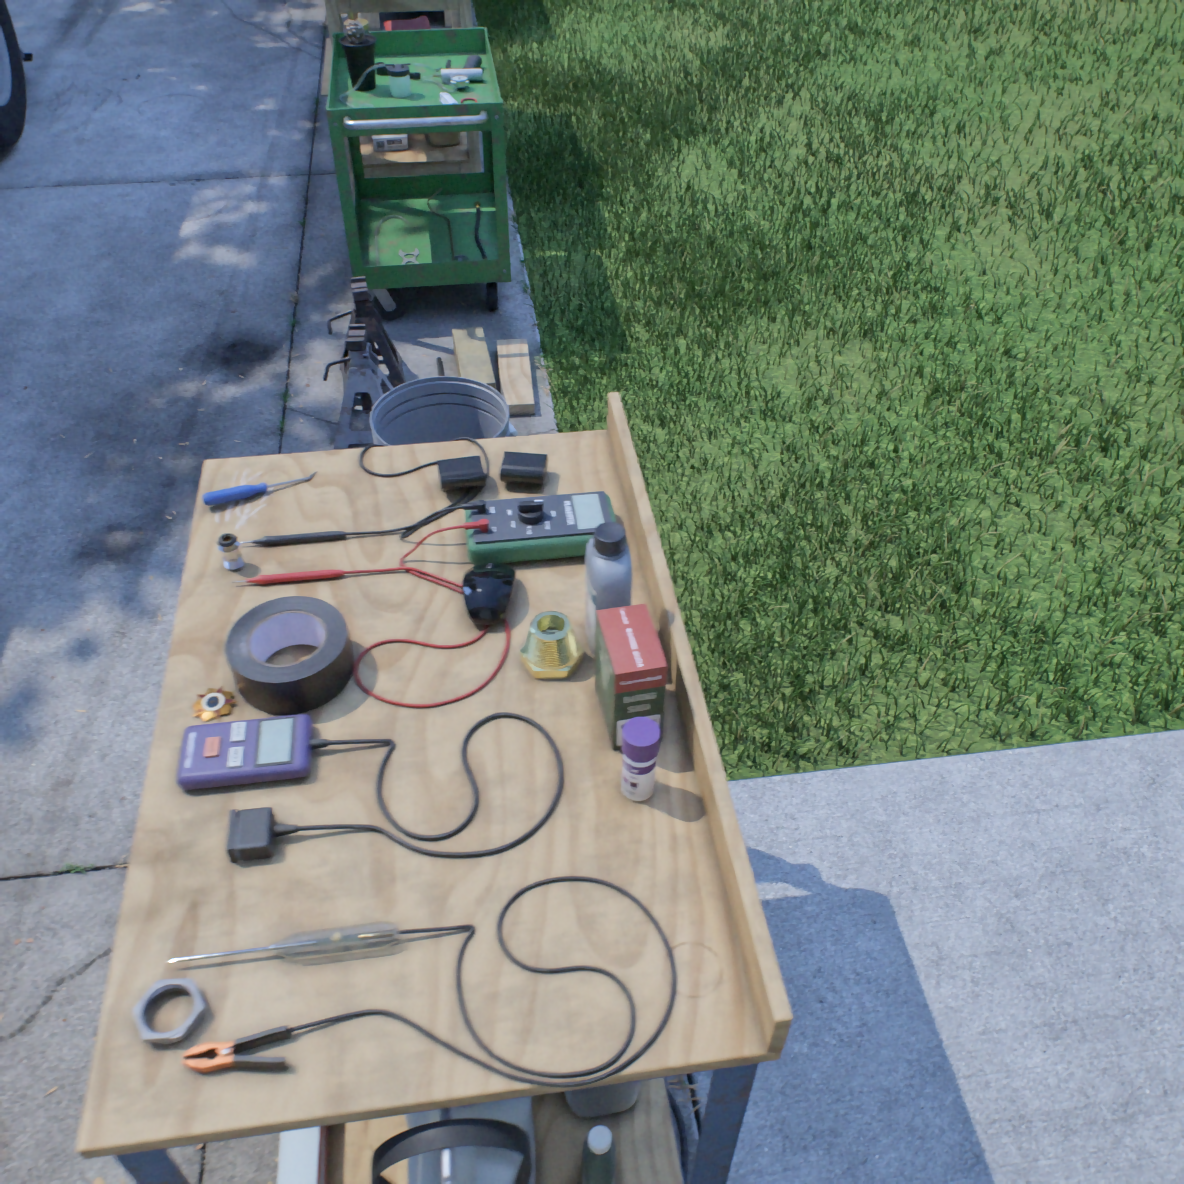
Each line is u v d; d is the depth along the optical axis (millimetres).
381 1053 892
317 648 1214
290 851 1026
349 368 2807
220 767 1069
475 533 1298
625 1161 1438
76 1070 1724
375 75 3159
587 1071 880
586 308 3420
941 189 4096
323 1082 874
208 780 1064
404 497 1405
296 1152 1392
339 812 1059
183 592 1275
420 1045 897
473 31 3361
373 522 1369
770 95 4720
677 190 4013
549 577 1301
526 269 3629
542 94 4654
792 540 2608
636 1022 913
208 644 1216
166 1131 846
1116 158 4210
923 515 2730
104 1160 1630
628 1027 910
